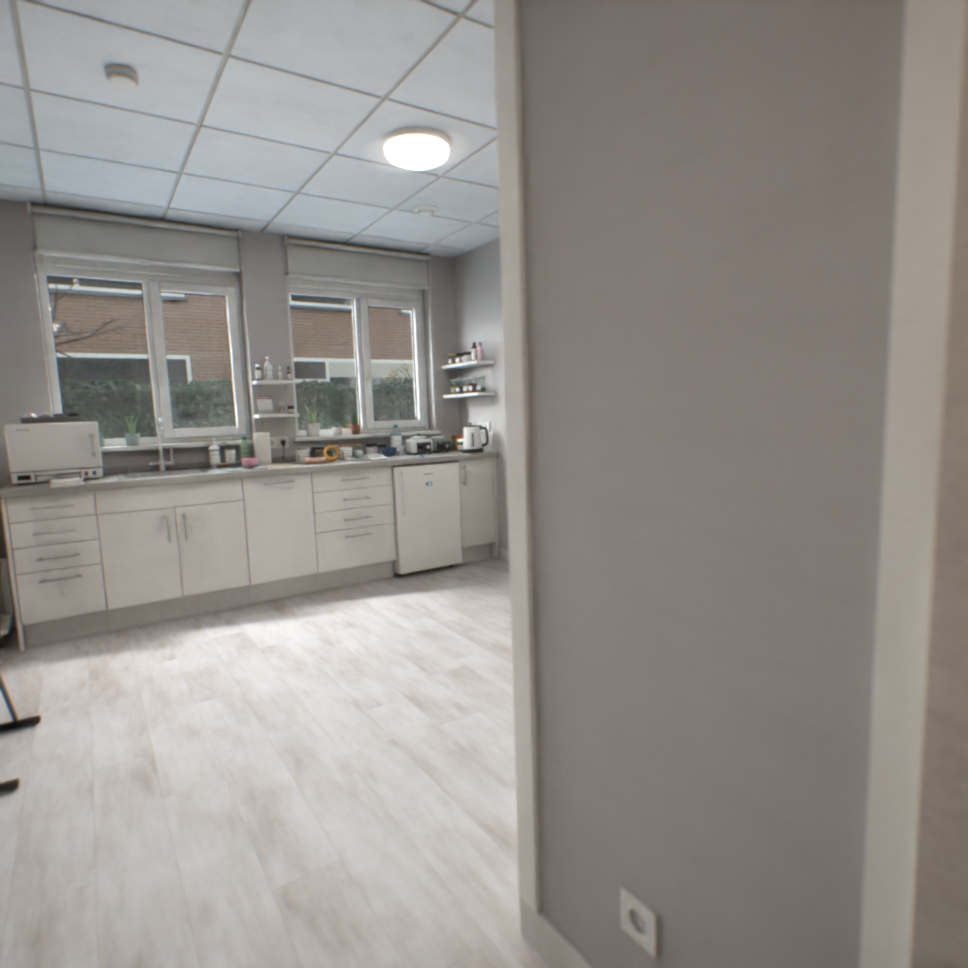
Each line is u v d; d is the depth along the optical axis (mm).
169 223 3980
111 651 3296
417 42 2177
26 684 2909
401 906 1523
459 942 1414
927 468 650
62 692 2809
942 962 669
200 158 3079
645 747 1053
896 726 700
